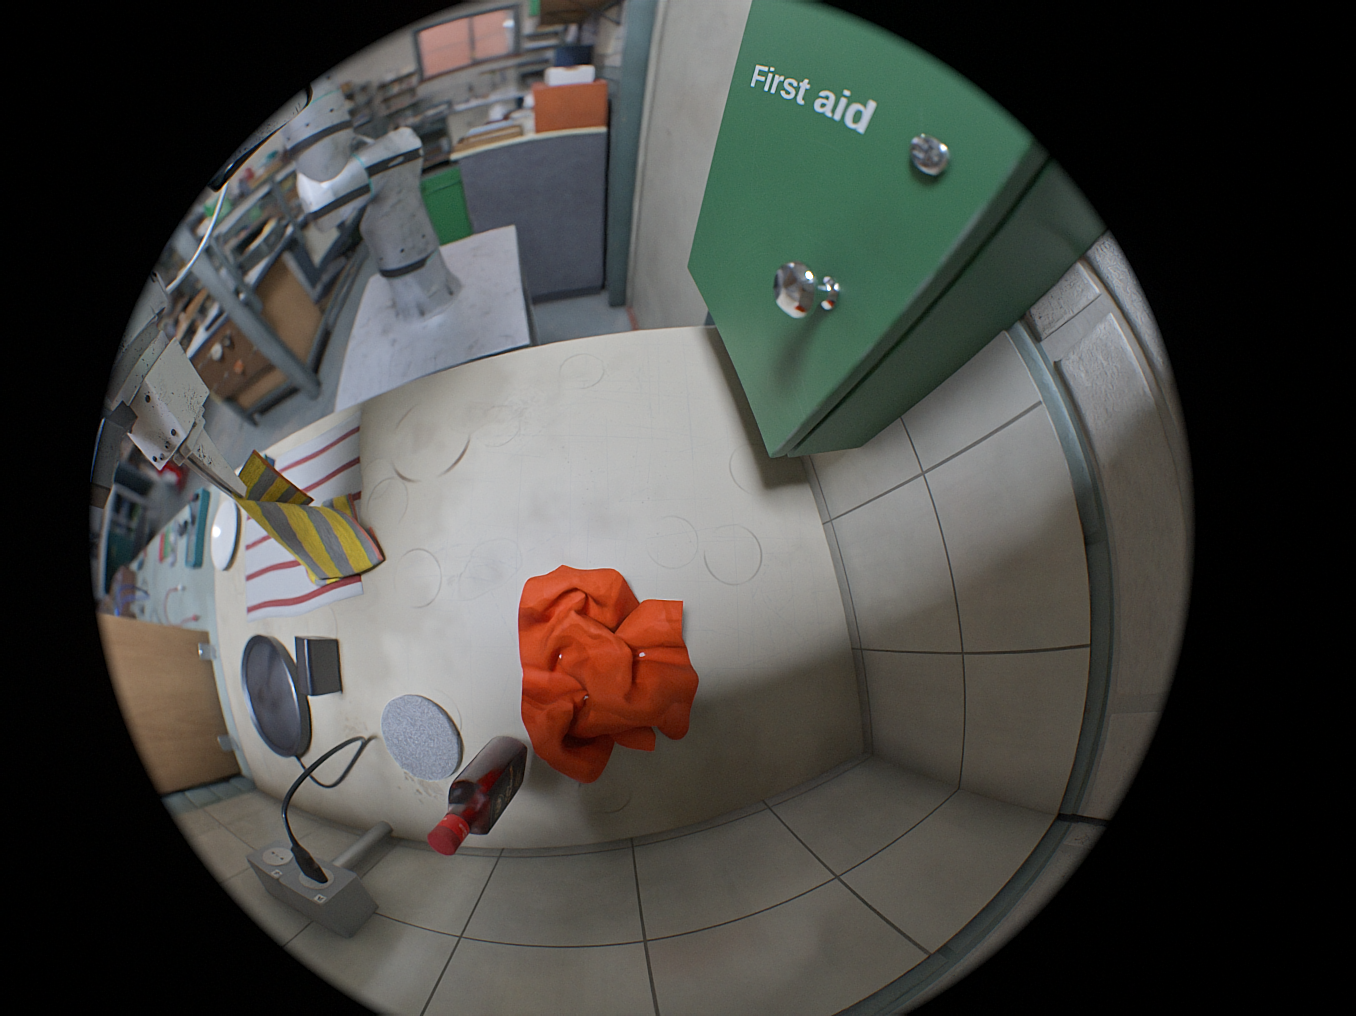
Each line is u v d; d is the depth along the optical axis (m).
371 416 0.379
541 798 0.296
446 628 0.331
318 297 1.430
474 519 0.360
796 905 0.132
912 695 0.254
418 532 0.351
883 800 0.218
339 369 1.353
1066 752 0.060
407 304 0.514
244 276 0.539
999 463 0.149
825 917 0.106
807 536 0.386
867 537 0.313
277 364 0.924
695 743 0.325
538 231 1.076
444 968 0.061
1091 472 0.074
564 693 0.310
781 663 0.350
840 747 0.330
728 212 0.215
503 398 0.396
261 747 0.236
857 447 0.297
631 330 1.490
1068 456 0.091
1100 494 0.068
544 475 0.378
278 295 0.803
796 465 0.406
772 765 0.322
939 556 0.221
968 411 0.166
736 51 0.152
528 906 0.170
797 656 0.353
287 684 0.266
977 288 0.084
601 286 1.555
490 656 0.329
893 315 0.120
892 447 0.255
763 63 0.063
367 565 0.321
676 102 0.416
